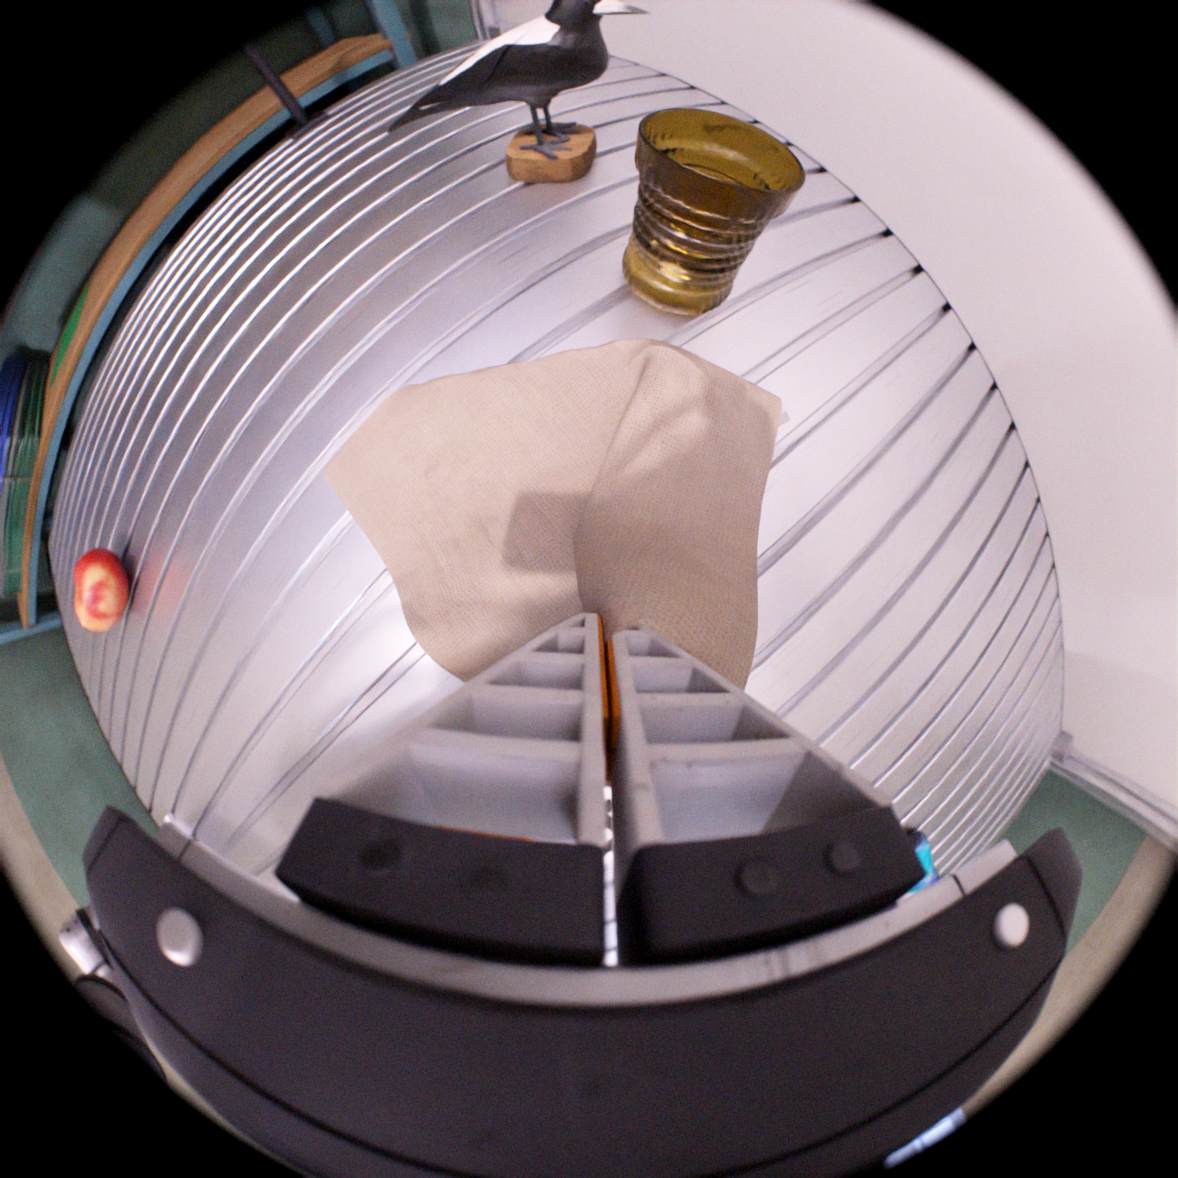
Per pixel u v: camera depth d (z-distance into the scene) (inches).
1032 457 8.06
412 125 6.24
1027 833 10.16
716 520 7.33
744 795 2.06
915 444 8.42
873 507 8.68
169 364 7.36
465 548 8.22
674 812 2.12
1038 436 7.20
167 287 6.49
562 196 7.33
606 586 4.45
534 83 3.29
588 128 5.92
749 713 2.39
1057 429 6.01
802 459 8.51
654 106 6.38
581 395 8.04
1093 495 5.33
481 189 7.19
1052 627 9.44
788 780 2.02
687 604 4.34
